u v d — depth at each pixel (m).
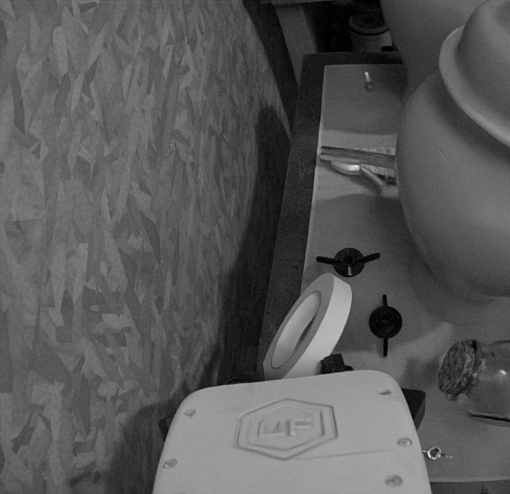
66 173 0.261
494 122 0.145
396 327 0.348
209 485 0.112
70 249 0.270
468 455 0.288
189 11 0.409
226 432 0.141
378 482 0.101
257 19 0.644
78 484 0.262
